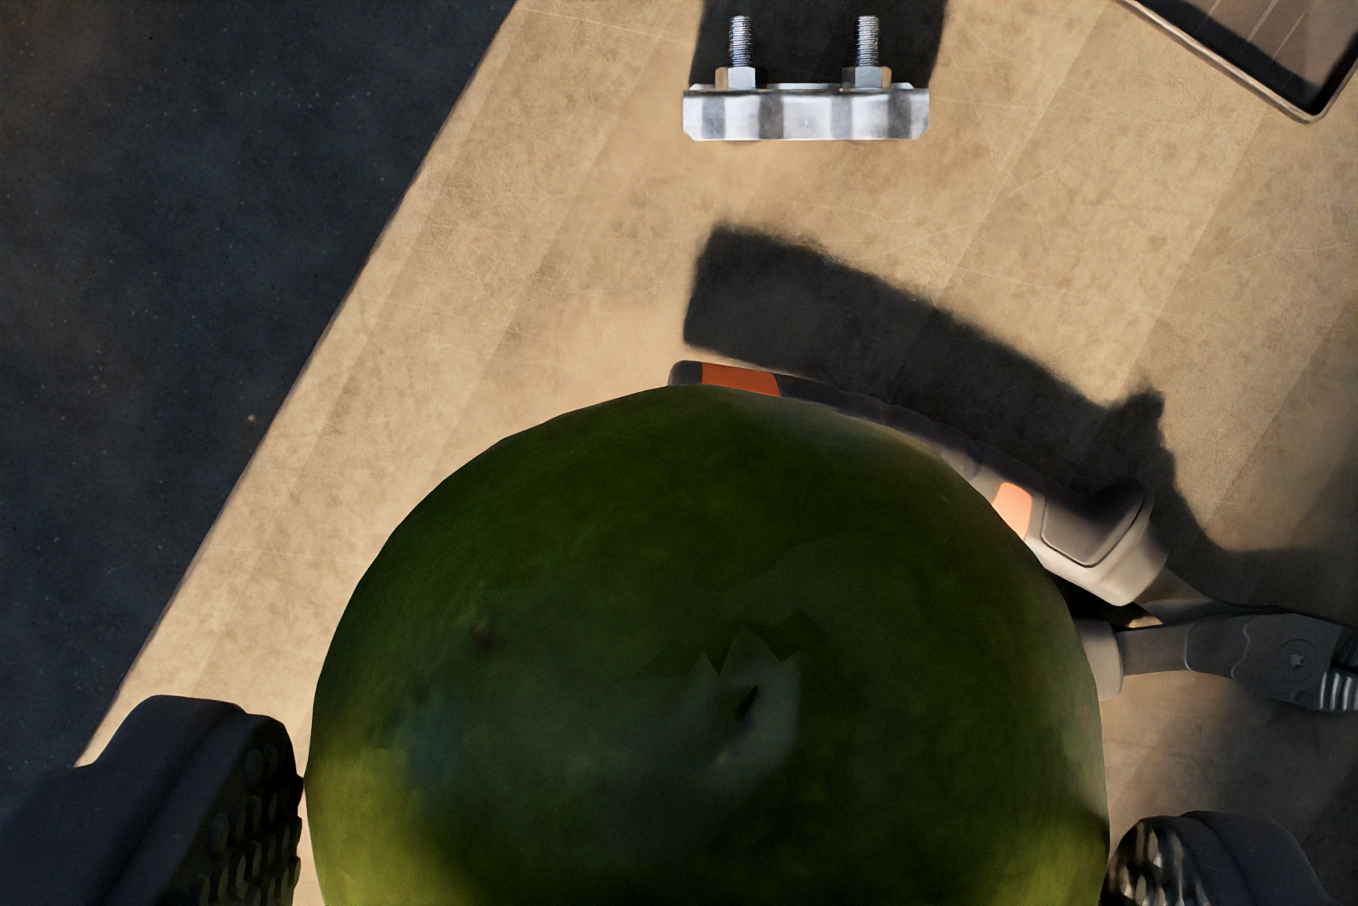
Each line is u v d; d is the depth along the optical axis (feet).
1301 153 1.179
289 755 0.417
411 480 1.217
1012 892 0.370
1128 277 1.195
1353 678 1.235
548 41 1.159
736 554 0.369
